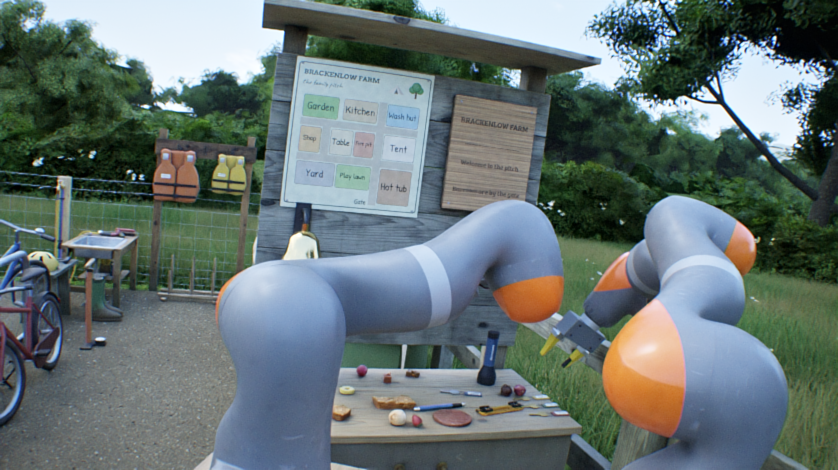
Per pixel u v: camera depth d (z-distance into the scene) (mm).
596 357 1561
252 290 732
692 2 15610
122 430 2677
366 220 1521
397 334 1594
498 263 933
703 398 642
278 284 734
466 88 1539
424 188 1550
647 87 12385
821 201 12955
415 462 1242
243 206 5530
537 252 925
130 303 4883
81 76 12004
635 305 1377
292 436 740
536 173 1634
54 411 2739
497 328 1676
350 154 1479
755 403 630
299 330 706
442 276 847
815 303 6943
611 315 1396
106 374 3311
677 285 822
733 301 813
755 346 663
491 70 23594
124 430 2680
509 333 1690
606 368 737
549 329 1824
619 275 1384
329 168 1470
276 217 1456
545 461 1339
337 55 21155
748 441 638
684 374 656
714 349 660
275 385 704
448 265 858
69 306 4297
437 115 1529
